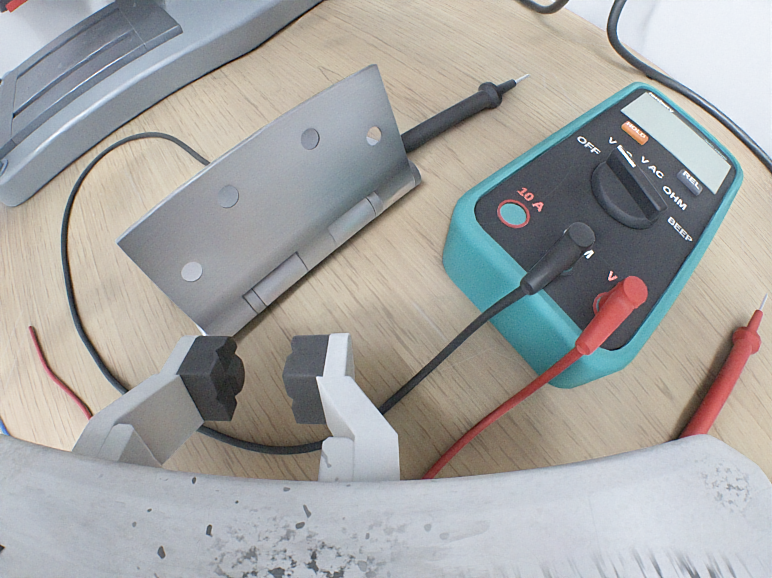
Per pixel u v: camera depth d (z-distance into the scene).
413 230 0.172
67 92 0.185
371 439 0.064
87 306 0.160
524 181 0.135
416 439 0.135
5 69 0.559
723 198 0.134
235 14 0.219
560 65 0.229
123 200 0.186
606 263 0.121
